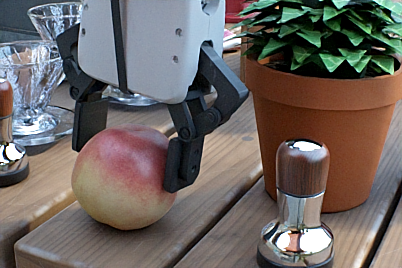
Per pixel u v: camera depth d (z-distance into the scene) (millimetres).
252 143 682
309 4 504
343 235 507
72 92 518
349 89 484
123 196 475
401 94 516
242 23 544
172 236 505
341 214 539
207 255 480
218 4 458
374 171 545
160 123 733
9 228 509
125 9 458
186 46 444
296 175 431
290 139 442
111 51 475
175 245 493
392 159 646
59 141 680
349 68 511
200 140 479
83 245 489
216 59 455
